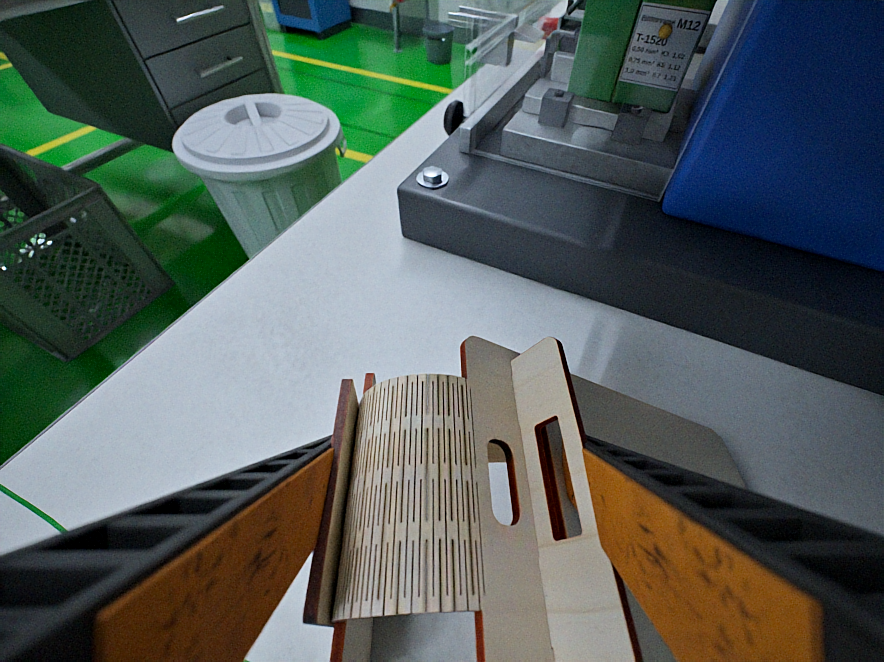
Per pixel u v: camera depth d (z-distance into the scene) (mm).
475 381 121
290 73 2707
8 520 175
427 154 388
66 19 1056
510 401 125
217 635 51
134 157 1970
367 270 282
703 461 175
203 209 1720
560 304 267
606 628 81
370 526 93
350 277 277
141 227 1632
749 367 239
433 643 153
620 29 258
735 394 227
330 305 261
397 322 253
